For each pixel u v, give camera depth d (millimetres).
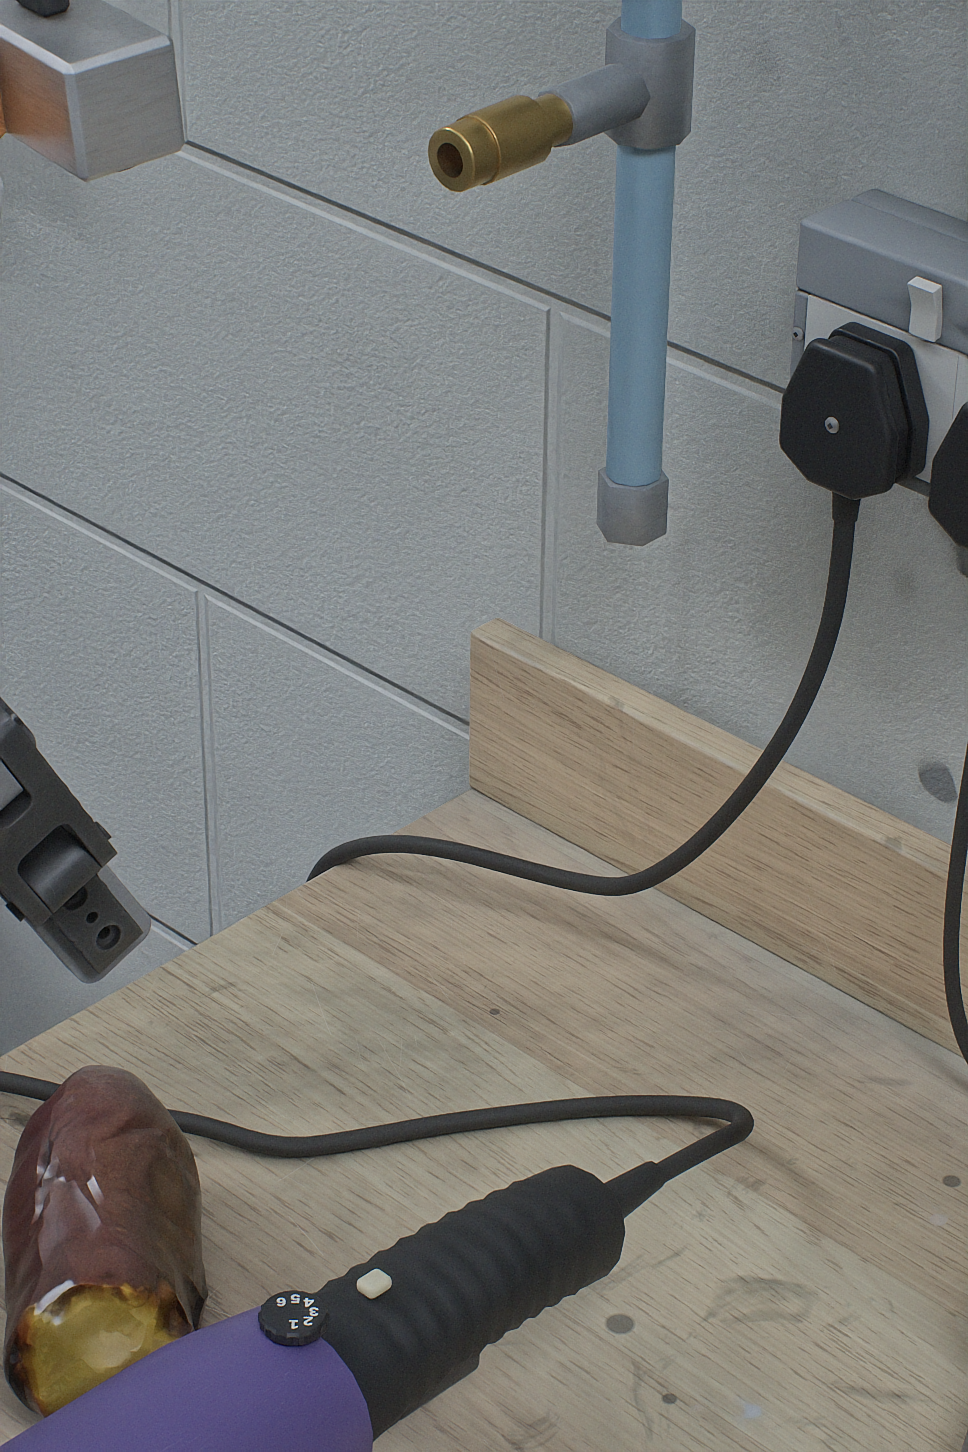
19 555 1653
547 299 1300
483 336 1336
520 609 1388
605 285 1273
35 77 647
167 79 648
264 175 1395
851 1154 1206
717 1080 1242
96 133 644
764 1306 1137
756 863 1294
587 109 1131
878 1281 1149
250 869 1616
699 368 1255
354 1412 993
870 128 1147
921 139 1133
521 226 1294
